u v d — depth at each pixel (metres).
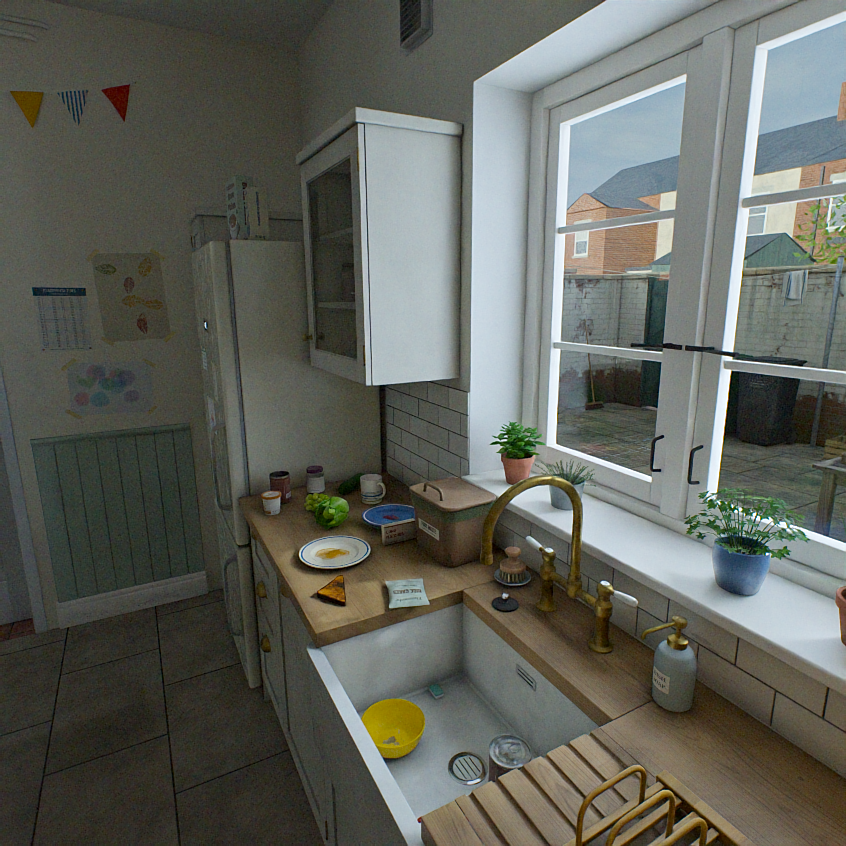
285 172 2.940
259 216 2.073
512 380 1.819
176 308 2.817
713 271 1.228
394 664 1.395
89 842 1.723
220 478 2.385
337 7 2.342
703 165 1.197
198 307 2.403
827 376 1.059
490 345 1.751
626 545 1.291
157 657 2.601
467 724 1.334
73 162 2.504
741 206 1.168
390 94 2.004
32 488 2.669
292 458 2.191
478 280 1.684
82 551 2.818
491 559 1.114
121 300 2.693
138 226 2.671
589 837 0.756
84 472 2.755
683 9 1.164
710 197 1.193
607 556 1.250
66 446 2.697
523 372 1.828
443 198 1.643
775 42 1.079
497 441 1.690
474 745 1.272
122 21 2.491
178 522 3.015
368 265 1.576
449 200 1.653
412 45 1.821
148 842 1.721
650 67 1.311
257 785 1.918
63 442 2.683
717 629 1.051
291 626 1.697
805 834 0.786
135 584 2.974
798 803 0.834
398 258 1.611
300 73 2.859
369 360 1.631
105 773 1.972
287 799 1.864
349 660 1.329
